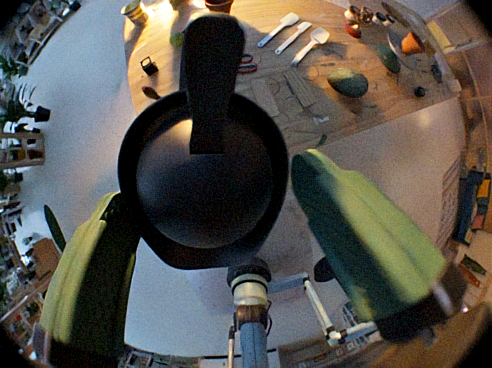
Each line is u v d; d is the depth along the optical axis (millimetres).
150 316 1476
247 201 51
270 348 1635
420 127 1202
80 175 1184
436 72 386
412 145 1233
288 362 1395
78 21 761
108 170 1192
